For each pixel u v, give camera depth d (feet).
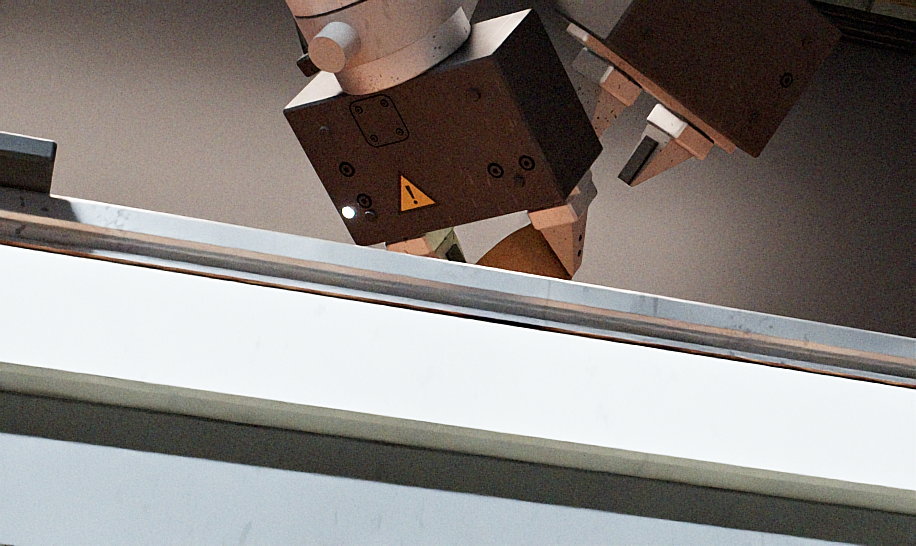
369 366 1.706
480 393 1.732
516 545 1.722
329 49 3.339
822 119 6.798
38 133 5.798
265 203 5.958
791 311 6.447
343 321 1.714
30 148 1.671
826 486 1.820
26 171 1.684
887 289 6.611
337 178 3.586
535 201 3.502
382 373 1.707
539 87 3.475
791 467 1.809
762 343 1.907
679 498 1.794
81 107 5.877
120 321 1.646
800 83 3.810
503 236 6.192
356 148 3.542
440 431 1.710
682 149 3.764
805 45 3.775
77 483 1.613
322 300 1.715
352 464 1.700
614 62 3.608
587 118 3.586
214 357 1.661
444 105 3.449
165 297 1.667
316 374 1.686
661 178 6.478
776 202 6.597
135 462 1.636
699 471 1.787
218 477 1.655
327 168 3.580
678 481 1.804
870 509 1.862
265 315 1.692
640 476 1.793
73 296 1.640
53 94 5.863
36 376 1.610
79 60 5.935
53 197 1.710
